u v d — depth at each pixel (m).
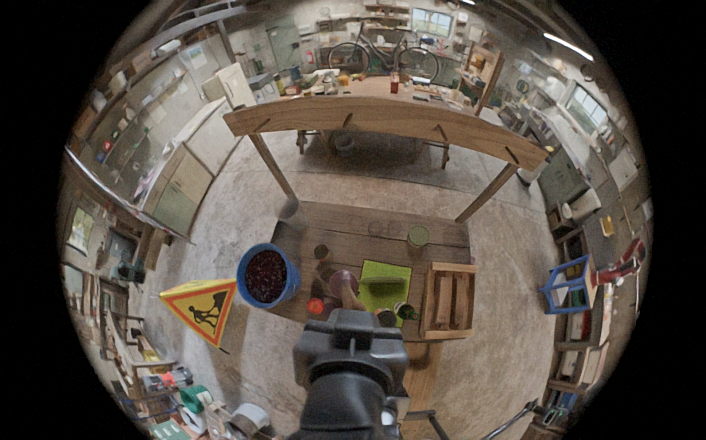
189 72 1.054
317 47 2.624
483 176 1.766
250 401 0.827
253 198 1.776
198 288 0.888
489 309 1.140
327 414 0.051
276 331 1.189
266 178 1.888
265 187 1.829
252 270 0.537
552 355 0.640
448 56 2.276
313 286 0.652
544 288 0.998
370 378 0.085
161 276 1.365
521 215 1.507
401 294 0.619
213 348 1.054
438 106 0.275
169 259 1.480
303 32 2.341
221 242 1.561
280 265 0.543
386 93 1.278
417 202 1.641
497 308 1.128
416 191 1.696
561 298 0.786
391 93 1.278
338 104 0.312
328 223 0.766
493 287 1.221
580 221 0.902
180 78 0.970
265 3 1.316
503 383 0.733
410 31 1.225
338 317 0.129
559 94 0.829
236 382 0.914
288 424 0.740
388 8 1.656
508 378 0.744
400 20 1.906
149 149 0.988
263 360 1.060
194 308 0.832
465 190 1.682
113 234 0.930
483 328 1.073
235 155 2.173
